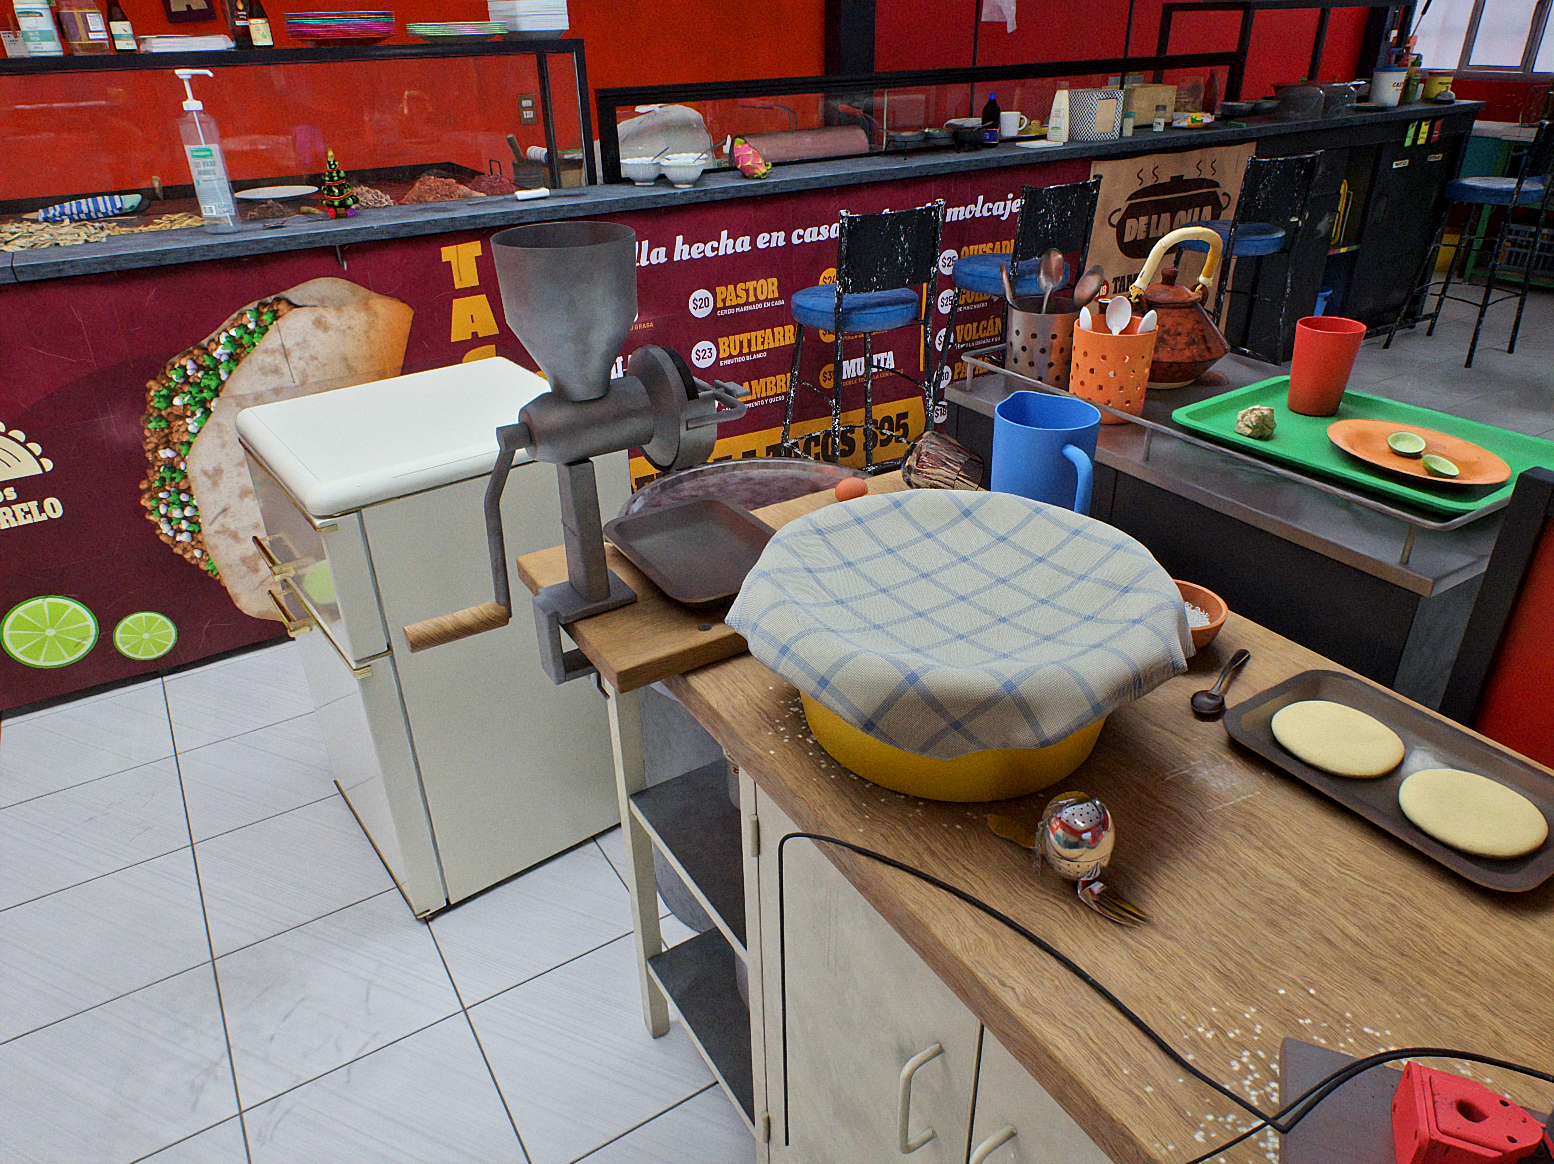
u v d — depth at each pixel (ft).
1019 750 2.752
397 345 8.547
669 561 3.958
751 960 3.874
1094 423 3.633
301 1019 5.651
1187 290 4.789
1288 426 4.420
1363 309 15.951
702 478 6.095
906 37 16.594
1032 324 4.668
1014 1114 2.550
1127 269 12.750
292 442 5.466
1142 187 12.341
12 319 7.136
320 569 5.263
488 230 8.599
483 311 8.811
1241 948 2.420
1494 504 3.362
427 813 5.982
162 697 8.380
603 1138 5.019
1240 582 3.876
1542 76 19.264
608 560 3.988
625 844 4.941
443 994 5.779
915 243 9.082
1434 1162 1.732
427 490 5.237
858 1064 3.262
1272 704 3.167
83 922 6.296
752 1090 4.577
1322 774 2.947
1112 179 12.042
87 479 7.752
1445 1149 1.711
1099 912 2.517
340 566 5.094
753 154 9.695
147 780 7.465
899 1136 2.857
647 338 9.717
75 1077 5.368
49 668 8.113
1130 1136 2.035
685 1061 5.378
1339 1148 1.935
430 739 5.769
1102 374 4.413
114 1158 4.981
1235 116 13.871
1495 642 3.187
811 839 2.932
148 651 8.451
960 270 10.614
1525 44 19.375
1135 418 4.130
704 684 3.414
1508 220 14.228
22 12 7.218
